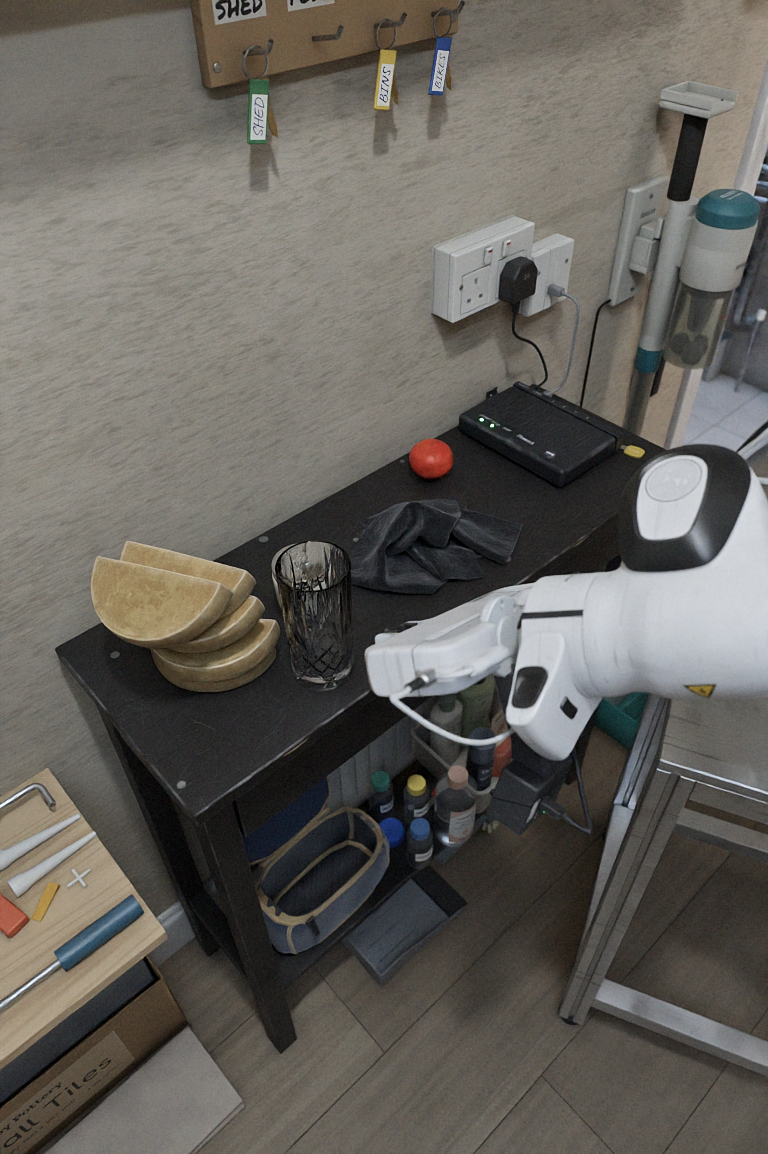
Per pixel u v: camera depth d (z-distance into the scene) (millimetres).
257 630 829
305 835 1264
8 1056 782
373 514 1049
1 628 855
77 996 817
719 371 2788
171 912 1379
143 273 757
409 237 959
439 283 1015
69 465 809
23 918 858
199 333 832
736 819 1616
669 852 1568
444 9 811
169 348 817
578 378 1391
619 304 1356
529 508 1053
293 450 1013
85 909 880
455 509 1038
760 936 1452
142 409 833
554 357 1306
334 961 1432
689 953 1433
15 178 642
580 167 1105
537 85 972
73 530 853
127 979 1229
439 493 1078
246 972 1136
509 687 625
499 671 617
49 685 941
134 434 842
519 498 1068
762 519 527
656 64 1100
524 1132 1247
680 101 1094
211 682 821
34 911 877
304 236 858
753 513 528
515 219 1050
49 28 605
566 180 1099
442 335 1092
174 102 695
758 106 1318
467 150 950
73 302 726
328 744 895
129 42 647
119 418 820
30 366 730
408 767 1711
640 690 550
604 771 1698
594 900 1362
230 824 844
